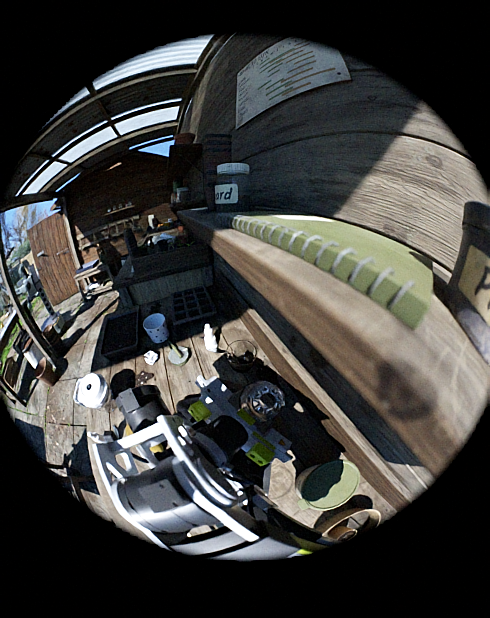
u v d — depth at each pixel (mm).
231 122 339
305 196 245
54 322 1181
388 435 142
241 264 103
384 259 57
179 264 853
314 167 200
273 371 460
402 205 108
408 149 58
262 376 445
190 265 889
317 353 326
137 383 388
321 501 92
